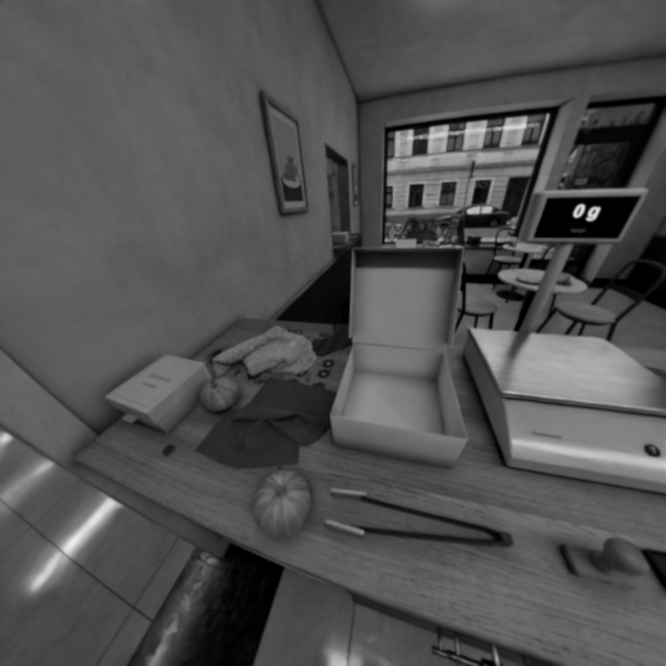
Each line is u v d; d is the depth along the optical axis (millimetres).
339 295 2630
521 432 331
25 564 868
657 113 2291
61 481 1192
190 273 675
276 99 1023
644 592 209
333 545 278
